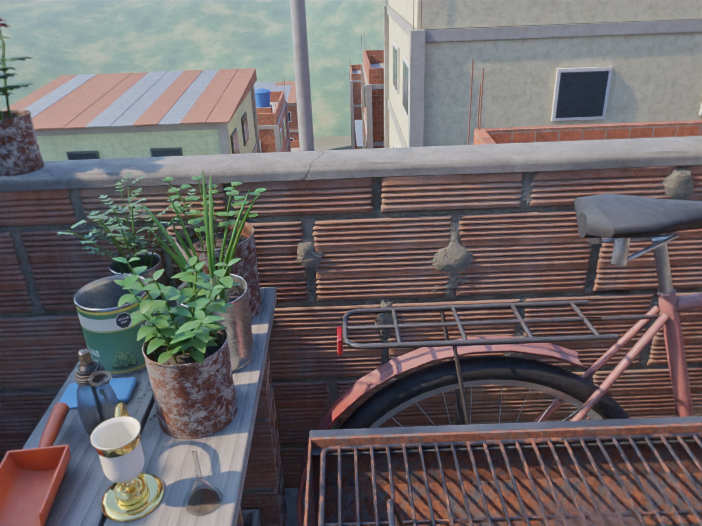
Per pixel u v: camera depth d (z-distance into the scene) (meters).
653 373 1.536
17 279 1.389
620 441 0.752
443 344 0.997
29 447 0.935
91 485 0.862
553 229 1.353
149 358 0.947
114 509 0.809
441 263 1.380
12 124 1.251
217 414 0.939
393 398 1.095
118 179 1.283
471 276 1.402
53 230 1.340
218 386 0.924
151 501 0.821
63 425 0.978
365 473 0.771
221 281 0.904
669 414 1.596
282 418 1.580
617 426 0.759
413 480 0.774
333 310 1.440
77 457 0.912
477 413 1.585
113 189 1.296
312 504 0.737
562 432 0.757
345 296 1.421
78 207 1.320
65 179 1.282
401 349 1.490
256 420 1.335
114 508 0.810
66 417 0.995
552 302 1.118
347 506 0.772
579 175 1.296
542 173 1.293
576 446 0.750
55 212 1.318
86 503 0.833
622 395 1.566
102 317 1.035
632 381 1.544
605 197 1.018
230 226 1.285
